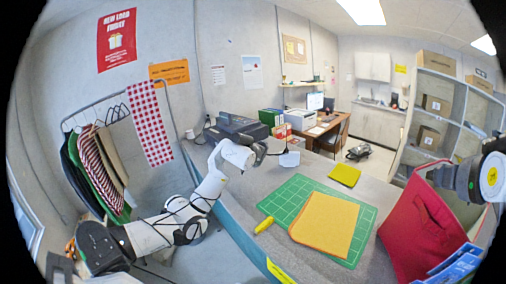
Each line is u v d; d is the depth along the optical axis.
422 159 0.960
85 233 0.097
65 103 0.420
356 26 1.862
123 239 0.170
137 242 0.194
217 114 1.547
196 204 0.369
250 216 0.517
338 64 3.077
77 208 0.583
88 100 0.616
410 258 0.146
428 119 0.814
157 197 1.310
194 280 0.821
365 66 2.345
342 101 3.450
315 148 2.037
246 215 0.523
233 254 1.112
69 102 0.456
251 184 0.691
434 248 0.084
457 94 0.365
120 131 0.921
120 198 0.743
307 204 0.529
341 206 0.485
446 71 0.363
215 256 1.084
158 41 0.899
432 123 0.777
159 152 0.972
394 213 0.271
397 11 0.768
